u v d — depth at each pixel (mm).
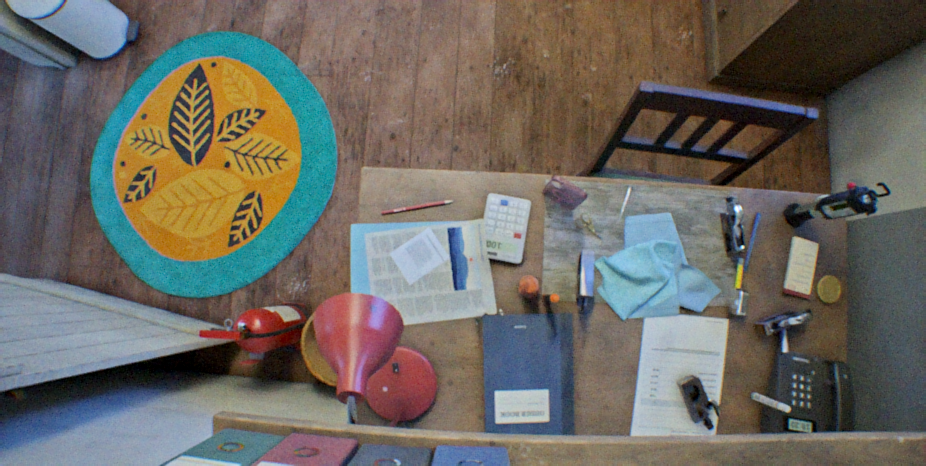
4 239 1861
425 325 1083
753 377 1069
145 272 1835
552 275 1090
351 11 1939
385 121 1895
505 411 1049
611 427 1062
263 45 1917
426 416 1066
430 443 470
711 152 1223
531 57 1917
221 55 1915
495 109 1898
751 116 1020
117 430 1062
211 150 1877
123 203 1861
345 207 1866
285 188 1863
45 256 1853
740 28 1632
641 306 1081
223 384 1652
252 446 427
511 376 1055
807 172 1874
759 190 1108
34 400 1224
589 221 1096
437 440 470
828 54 1568
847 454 465
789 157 1880
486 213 1090
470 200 1107
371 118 1897
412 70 1913
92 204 1873
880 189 1599
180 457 376
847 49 1521
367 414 1066
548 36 1925
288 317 1625
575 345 1078
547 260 1093
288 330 1530
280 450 413
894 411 985
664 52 1919
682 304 1072
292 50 1924
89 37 1762
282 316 1583
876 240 1070
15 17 1645
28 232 1863
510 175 1112
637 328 1081
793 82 1818
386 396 1047
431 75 1911
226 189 1863
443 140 1887
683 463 466
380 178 1113
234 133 1884
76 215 1869
